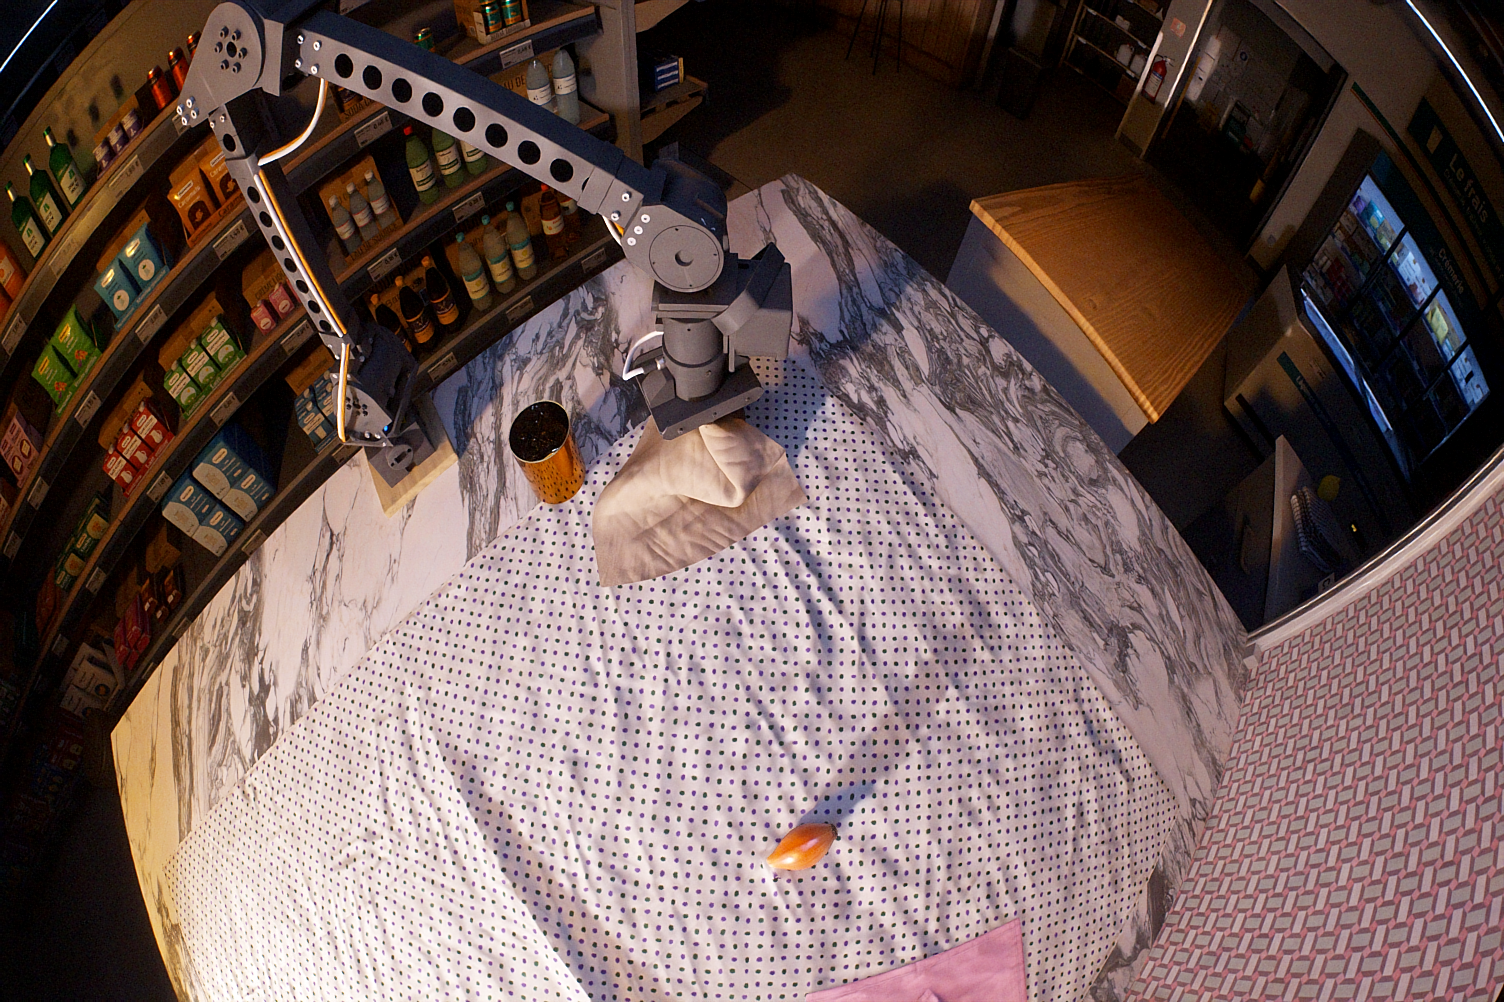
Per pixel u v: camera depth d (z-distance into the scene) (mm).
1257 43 4452
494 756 484
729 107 2951
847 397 727
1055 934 403
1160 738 507
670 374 476
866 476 668
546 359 731
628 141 1737
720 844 464
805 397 721
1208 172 4364
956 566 617
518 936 397
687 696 533
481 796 461
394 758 465
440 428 649
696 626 569
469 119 285
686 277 368
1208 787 465
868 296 829
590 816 467
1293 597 613
